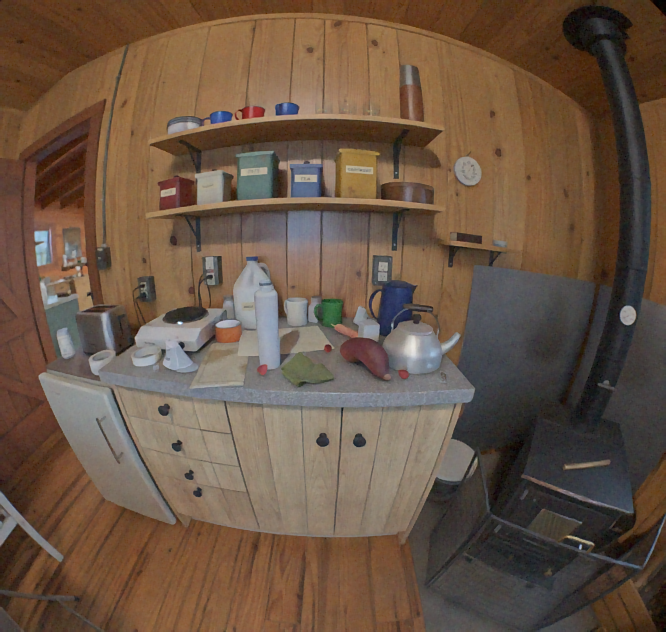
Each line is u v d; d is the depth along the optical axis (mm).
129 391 640
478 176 878
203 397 583
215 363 671
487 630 389
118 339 843
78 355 807
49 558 419
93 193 902
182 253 1025
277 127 738
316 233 998
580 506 407
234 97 809
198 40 681
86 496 862
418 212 870
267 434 661
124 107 778
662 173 395
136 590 511
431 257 1014
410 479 717
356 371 660
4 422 760
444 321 1098
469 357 1111
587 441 587
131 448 717
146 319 1123
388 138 820
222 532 915
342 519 794
